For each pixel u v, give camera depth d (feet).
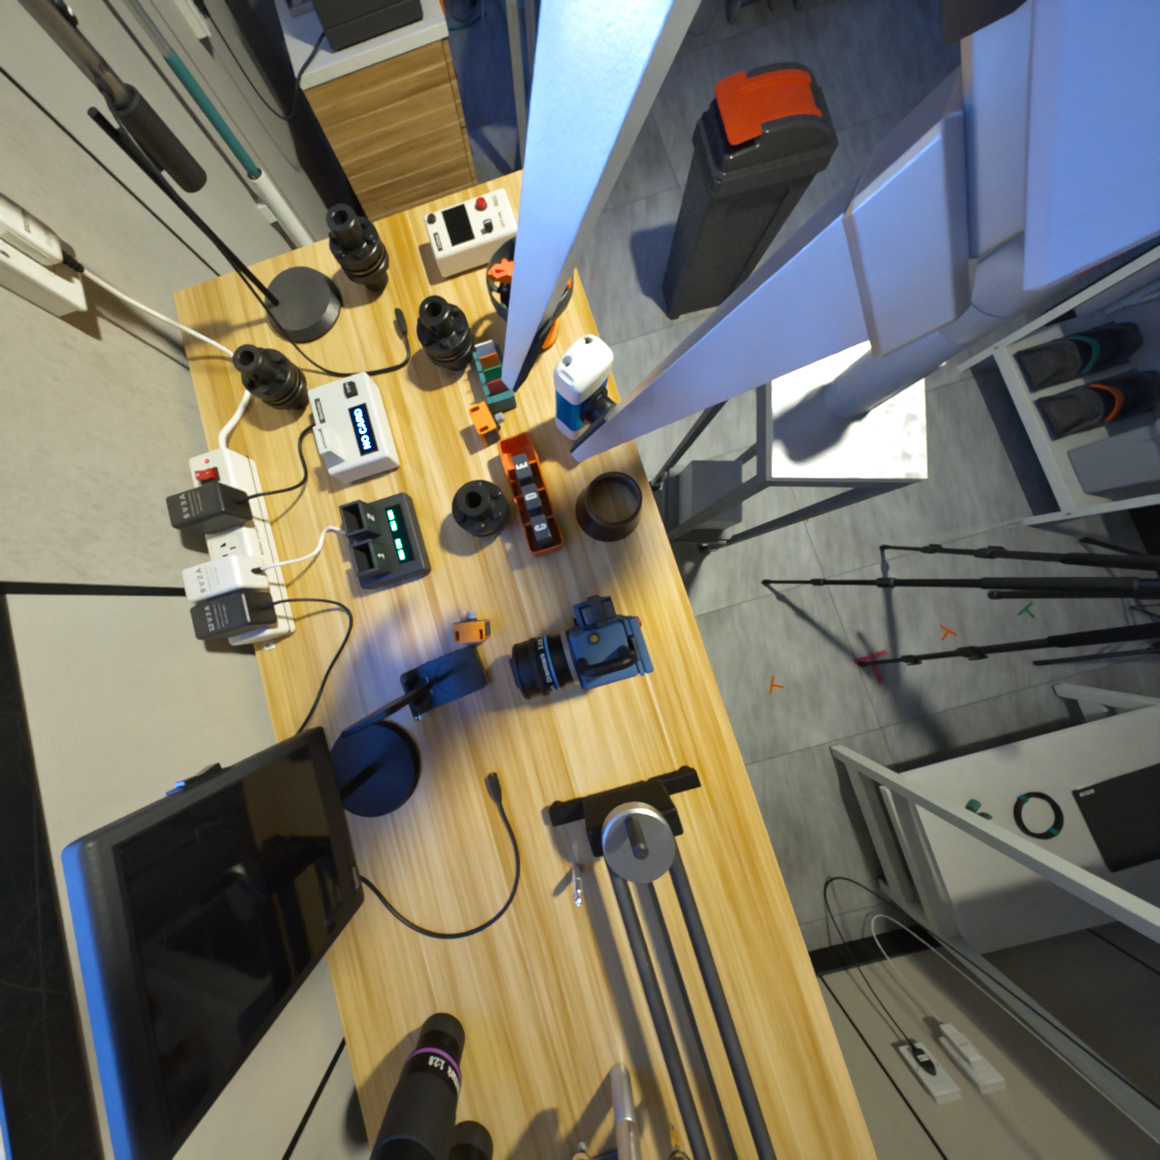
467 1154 0.925
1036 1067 2.537
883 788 3.103
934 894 2.994
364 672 1.089
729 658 3.859
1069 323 3.489
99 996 0.418
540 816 1.029
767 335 0.217
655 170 4.284
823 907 3.641
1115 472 3.155
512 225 1.064
